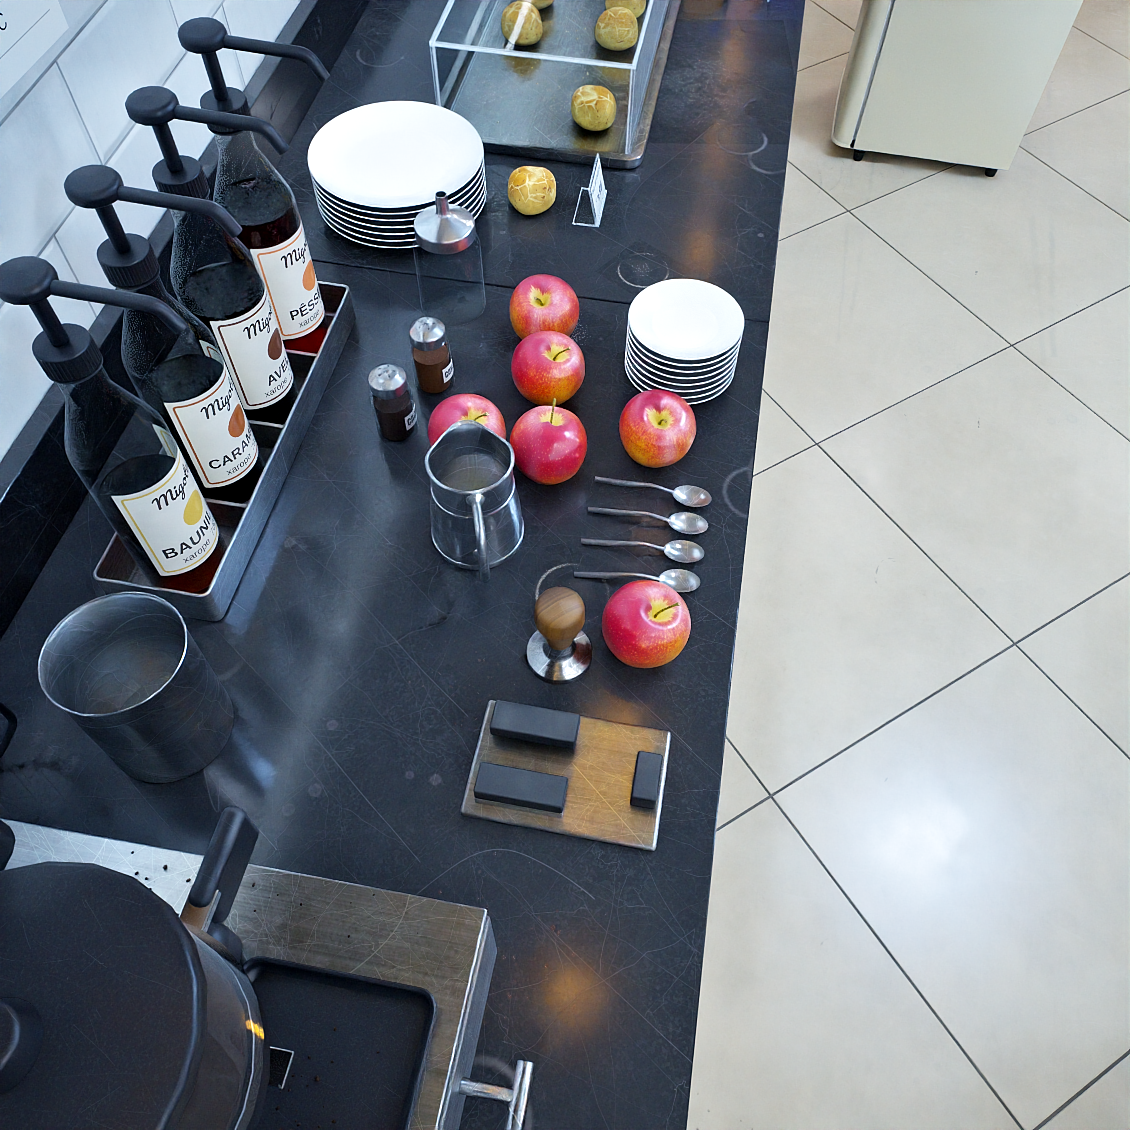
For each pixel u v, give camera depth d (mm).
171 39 1008
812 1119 1469
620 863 751
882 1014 1548
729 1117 1468
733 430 997
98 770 789
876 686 1865
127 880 361
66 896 356
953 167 2765
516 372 973
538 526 927
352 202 1077
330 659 846
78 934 348
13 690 828
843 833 1706
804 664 1889
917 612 1957
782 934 1612
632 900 736
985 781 1763
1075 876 1672
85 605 724
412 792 781
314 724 813
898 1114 1474
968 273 2520
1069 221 2636
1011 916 1634
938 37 2465
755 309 1096
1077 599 1978
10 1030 318
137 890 359
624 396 1021
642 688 834
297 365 1010
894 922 1625
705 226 1175
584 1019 691
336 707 821
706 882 744
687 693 832
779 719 1824
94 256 936
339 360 1046
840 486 2133
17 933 348
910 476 2150
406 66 1357
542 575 897
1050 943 1611
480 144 1139
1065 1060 1518
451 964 611
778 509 2097
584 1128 655
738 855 1683
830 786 1753
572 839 761
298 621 867
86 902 355
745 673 1877
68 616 718
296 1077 573
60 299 897
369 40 1391
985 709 1841
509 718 783
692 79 1347
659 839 762
